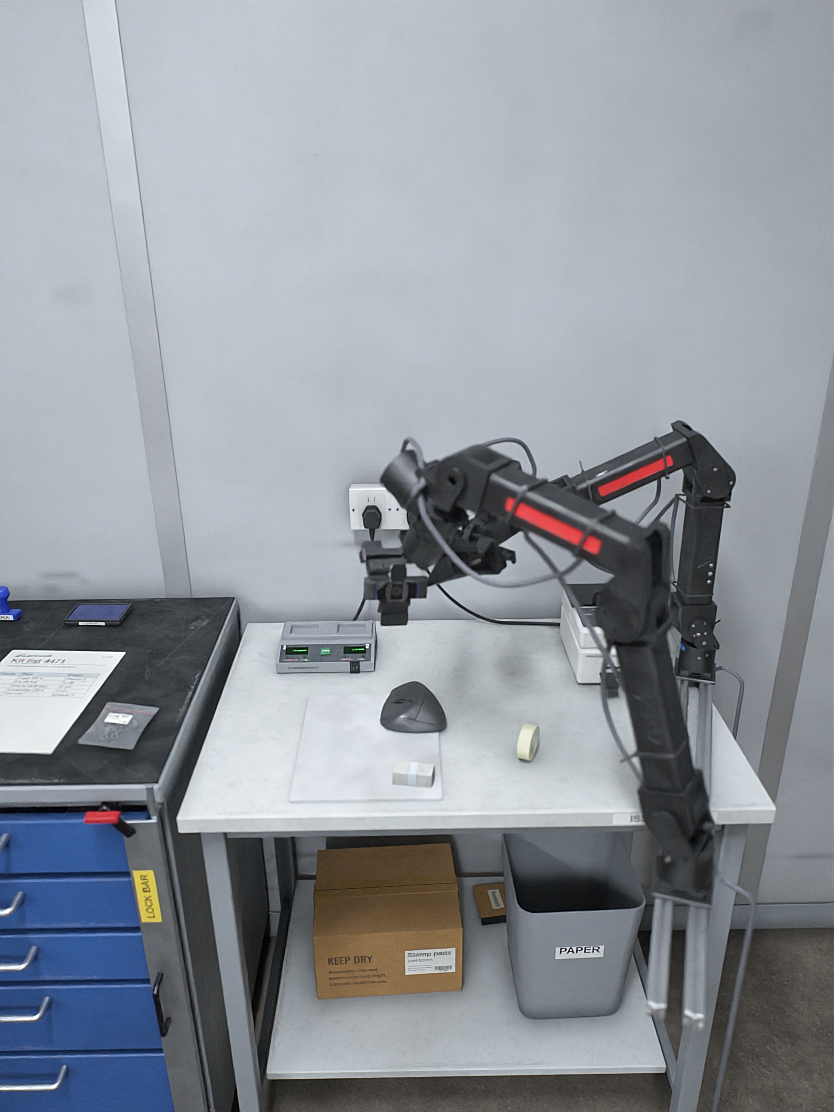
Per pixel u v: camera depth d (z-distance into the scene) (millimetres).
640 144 1433
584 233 1487
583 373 1584
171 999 1345
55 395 1592
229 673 1575
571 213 1474
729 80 1396
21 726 1317
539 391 1597
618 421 1621
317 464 1650
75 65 1380
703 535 1382
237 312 1535
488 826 1221
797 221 1483
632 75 1392
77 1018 1372
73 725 1321
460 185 1455
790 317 1547
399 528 1666
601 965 1596
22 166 1438
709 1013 1416
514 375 1585
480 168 1445
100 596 1758
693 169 1448
